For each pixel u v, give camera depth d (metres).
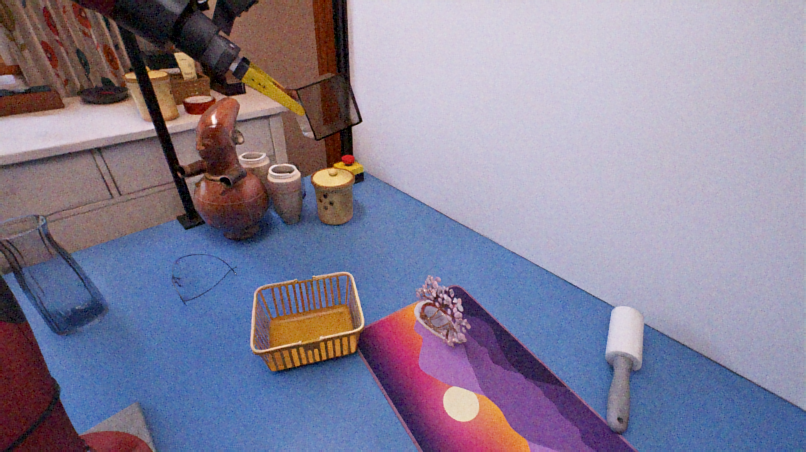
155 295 0.680
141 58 0.676
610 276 0.698
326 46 1.668
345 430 0.492
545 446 0.486
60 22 1.099
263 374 0.556
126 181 0.973
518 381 0.566
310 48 1.764
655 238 0.614
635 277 0.664
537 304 0.711
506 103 0.721
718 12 0.459
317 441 0.479
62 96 1.131
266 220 0.911
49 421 0.307
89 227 0.957
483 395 0.543
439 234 0.898
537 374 0.578
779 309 0.527
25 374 0.291
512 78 0.692
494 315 0.681
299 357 0.542
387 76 0.938
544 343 0.632
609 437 0.500
